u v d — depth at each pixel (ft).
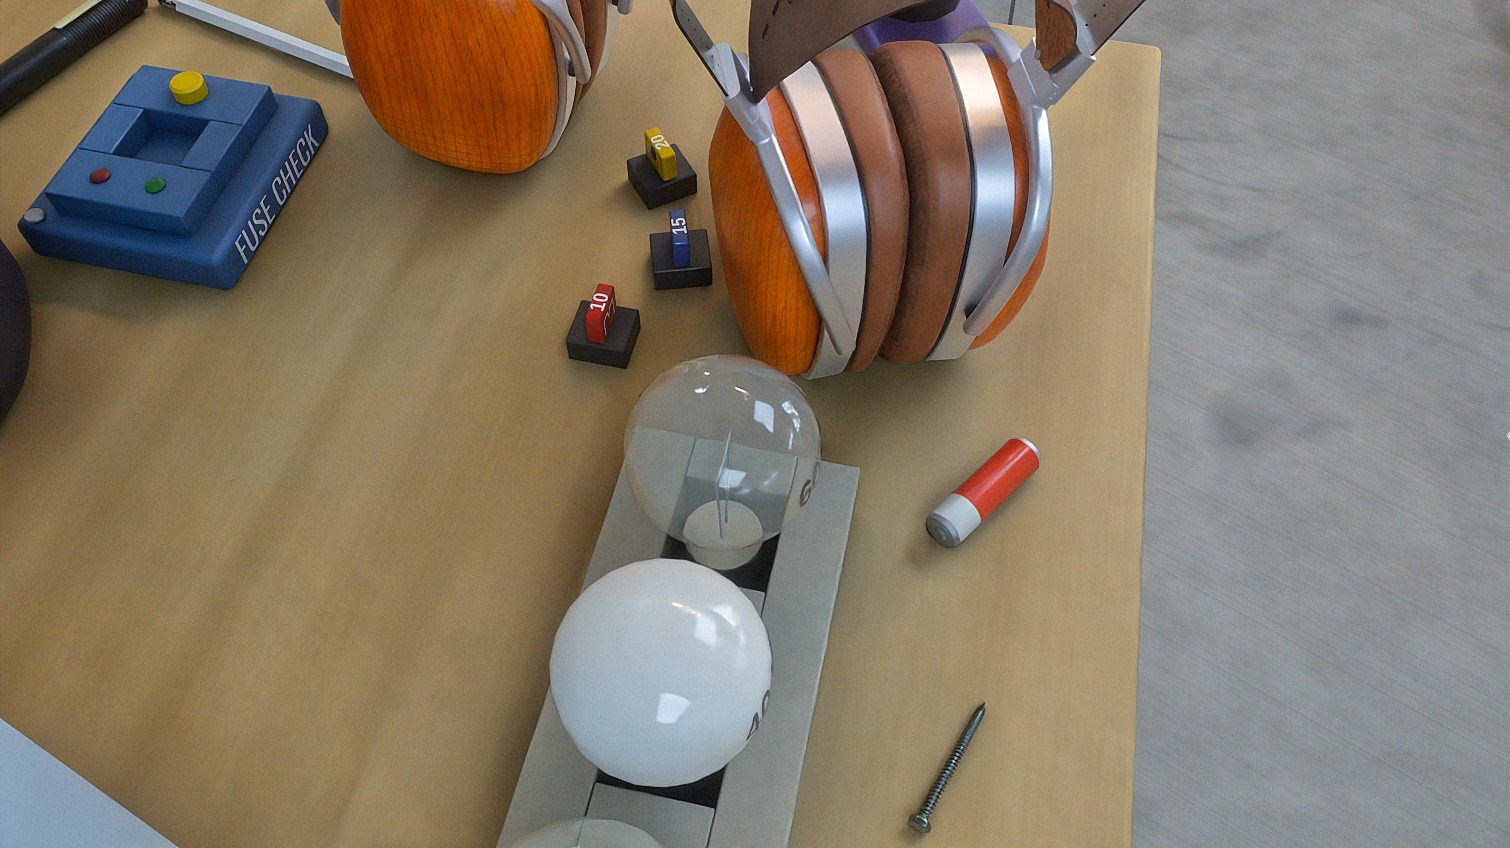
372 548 1.381
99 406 1.487
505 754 1.248
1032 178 1.238
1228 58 6.423
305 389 1.506
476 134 1.599
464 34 1.463
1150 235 1.678
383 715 1.269
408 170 1.727
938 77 1.276
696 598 0.976
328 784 1.227
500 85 1.511
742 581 1.299
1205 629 4.542
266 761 1.240
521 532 1.396
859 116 1.244
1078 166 1.752
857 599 1.354
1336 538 4.773
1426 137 6.097
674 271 1.577
